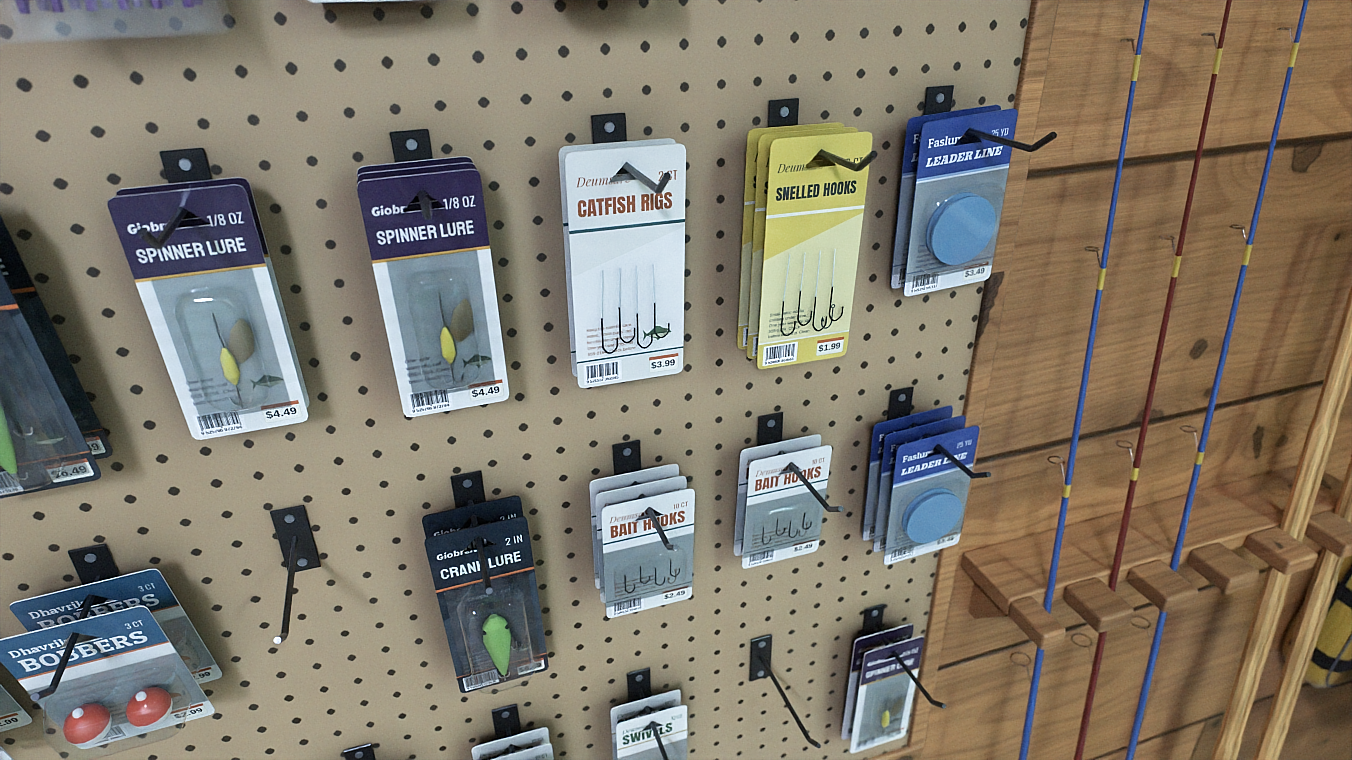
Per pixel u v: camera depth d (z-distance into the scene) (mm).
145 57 444
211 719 644
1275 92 731
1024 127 633
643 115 543
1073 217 721
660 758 774
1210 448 931
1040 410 816
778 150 519
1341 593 1074
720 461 691
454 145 514
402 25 476
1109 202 726
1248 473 976
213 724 647
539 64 508
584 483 657
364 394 567
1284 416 949
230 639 618
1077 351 796
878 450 712
